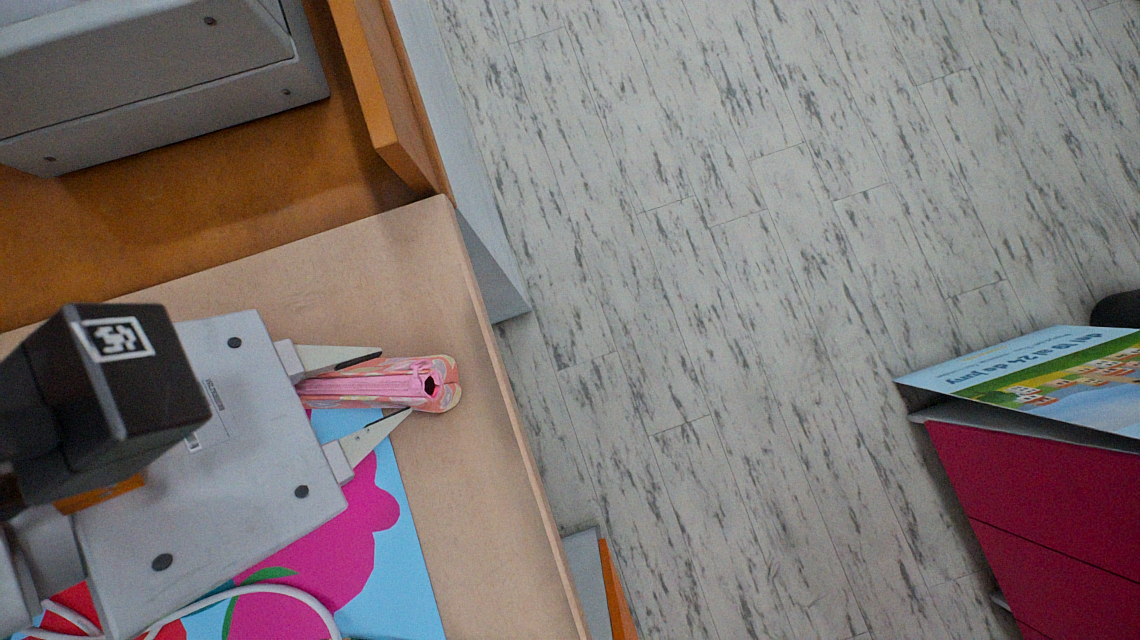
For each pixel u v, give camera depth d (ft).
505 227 4.469
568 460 4.200
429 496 1.173
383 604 1.139
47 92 1.097
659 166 4.540
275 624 1.135
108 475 0.442
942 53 4.673
